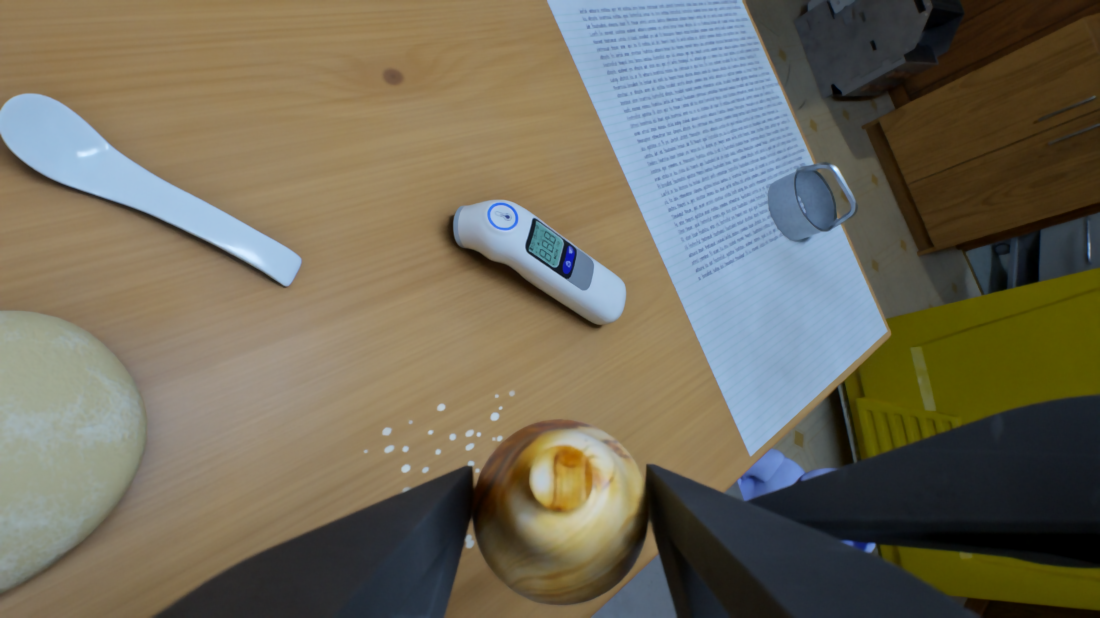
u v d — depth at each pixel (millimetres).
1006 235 2949
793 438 2016
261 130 368
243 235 338
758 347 583
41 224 298
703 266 566
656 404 493
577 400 451
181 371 316
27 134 292
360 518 104
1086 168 2324
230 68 367
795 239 657
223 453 317
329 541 94
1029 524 101
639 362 494
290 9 398
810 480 123
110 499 252
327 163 387
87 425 246
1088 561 124
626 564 124
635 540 123
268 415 333
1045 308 1583
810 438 2066
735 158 636
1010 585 1605
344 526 100
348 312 371
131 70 336
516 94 489
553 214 481
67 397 244
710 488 119
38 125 296
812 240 681
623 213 525
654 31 610
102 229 311
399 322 388
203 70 358
